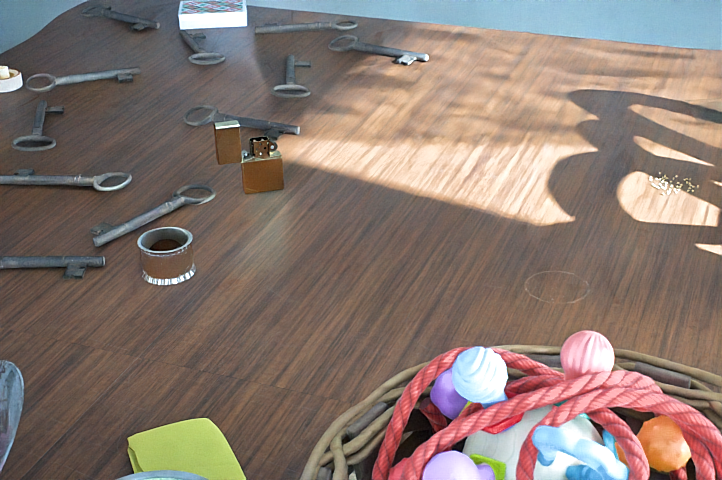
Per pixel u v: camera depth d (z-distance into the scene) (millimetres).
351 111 1275
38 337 890
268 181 1098
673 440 574
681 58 1397
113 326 901
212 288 948
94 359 862
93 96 1333
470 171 1132
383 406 640
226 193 1103
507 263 972
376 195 1091
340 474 593
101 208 1081
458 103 1288
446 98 1302
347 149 1185
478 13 2603
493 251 991
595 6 2498
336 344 872
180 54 1453
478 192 1091
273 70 1394
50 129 1251
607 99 1287
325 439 610
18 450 770
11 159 1184
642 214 1044
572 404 568
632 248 990
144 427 788
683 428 572
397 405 632
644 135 1198
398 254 990
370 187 1106
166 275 953
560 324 888
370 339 876
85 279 966
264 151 1084
